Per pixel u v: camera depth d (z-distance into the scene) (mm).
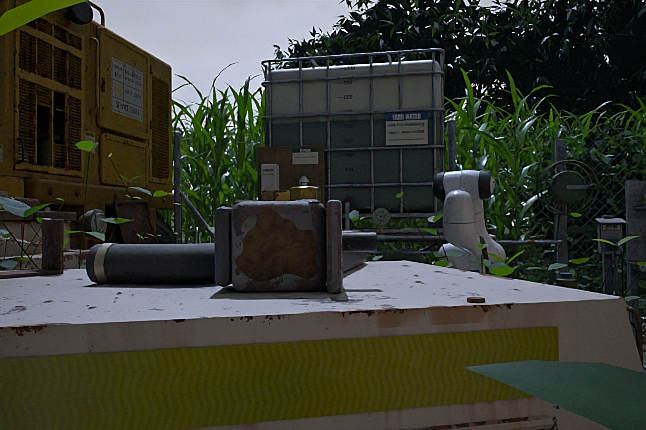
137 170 5028
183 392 414
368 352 449
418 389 458
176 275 640
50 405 393
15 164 3585
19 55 3860
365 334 450
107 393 402
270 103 3629
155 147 5601
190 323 418
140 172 5079
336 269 552
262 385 428
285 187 3546
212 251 660
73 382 396
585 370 243
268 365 429
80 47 4272
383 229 3449
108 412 401
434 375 462
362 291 578
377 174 3489
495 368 249
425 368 460
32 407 390
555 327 490
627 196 3524
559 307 492
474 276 727
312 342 438
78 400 397
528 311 485
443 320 466
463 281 670
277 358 431
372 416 449
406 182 3452
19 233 2069
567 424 492
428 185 3425
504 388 476
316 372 438
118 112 4710
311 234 570
